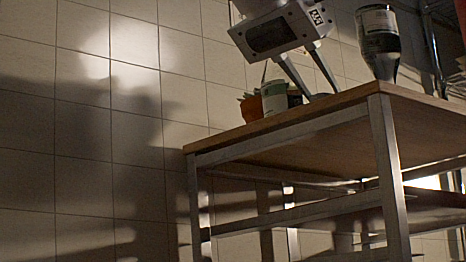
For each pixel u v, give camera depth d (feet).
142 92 4.107
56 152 3.622
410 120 3.696
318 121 3.456
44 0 3.856
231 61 4.661
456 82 6.082
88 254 3.555
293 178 4.534
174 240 3.927
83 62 3.903
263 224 3.687
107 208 3.715
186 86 4.340
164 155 4.068
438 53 6.277
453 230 5.772
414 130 3.886
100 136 3.828
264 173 4.381
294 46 3.545
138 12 4.274
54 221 3.491
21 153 3.490
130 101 4.031
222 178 4.297
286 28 3.471
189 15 4.544
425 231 4.389
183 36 4.453
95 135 3.809
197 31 4.546
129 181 3.859
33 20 3.771
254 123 3.746
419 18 6.482
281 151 4.153
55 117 3.682
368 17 3.815
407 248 3.014
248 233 4.294
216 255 4.083
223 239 4.154
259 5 3.484
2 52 3.590
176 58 4.358
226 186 4.298
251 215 4.355
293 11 3.442
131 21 4.217
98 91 3.910
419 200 3.395
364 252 3.207
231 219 4.242
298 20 3.457
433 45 6.291
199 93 4.391
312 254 4.593
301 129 3.525
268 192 4.509
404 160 4.561
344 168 4.671
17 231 3.344
